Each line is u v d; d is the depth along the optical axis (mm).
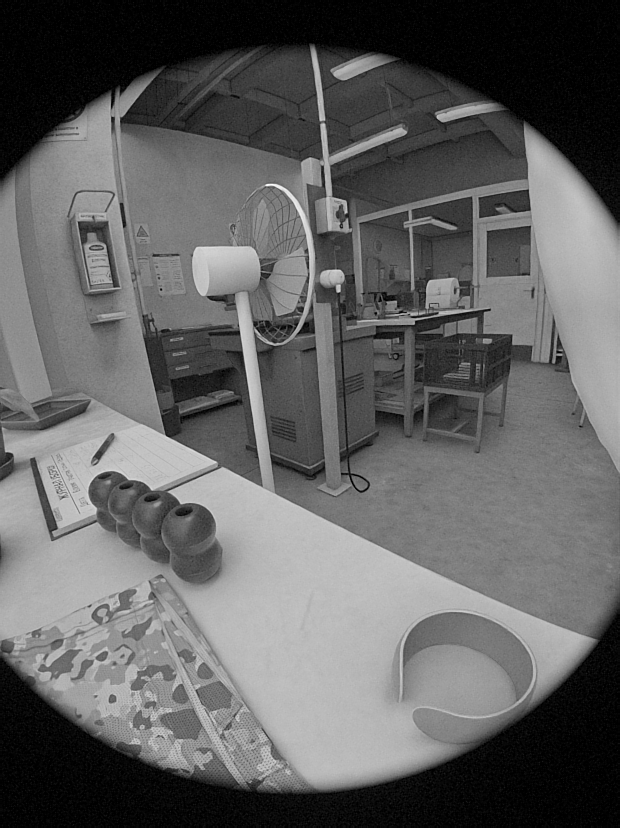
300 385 1746
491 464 1895
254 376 697
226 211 3592
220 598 241
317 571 260
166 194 3102
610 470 1638
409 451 2180
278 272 642
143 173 2903
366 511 1600
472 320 4920
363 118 5837
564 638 171
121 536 291
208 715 154
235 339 1867
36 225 965
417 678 169
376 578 246
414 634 181
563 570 1081
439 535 1377
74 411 812
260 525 325
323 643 199
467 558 1227
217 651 199
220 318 3800
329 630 207
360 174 8588
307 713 158
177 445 531
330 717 155
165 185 3074
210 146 3291
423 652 184
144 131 2798
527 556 1183
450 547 1299
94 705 154
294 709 161
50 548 309
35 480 443
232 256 588
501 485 1673
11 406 577
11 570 276
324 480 1926
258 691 172
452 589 226
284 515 337
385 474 1923
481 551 1251
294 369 1743
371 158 7494
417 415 2828
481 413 1964
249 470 2142
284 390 1856
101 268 1061
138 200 2934
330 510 1638
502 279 4441
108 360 1223
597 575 1016
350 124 6071
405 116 5364
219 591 248
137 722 147
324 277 1419
